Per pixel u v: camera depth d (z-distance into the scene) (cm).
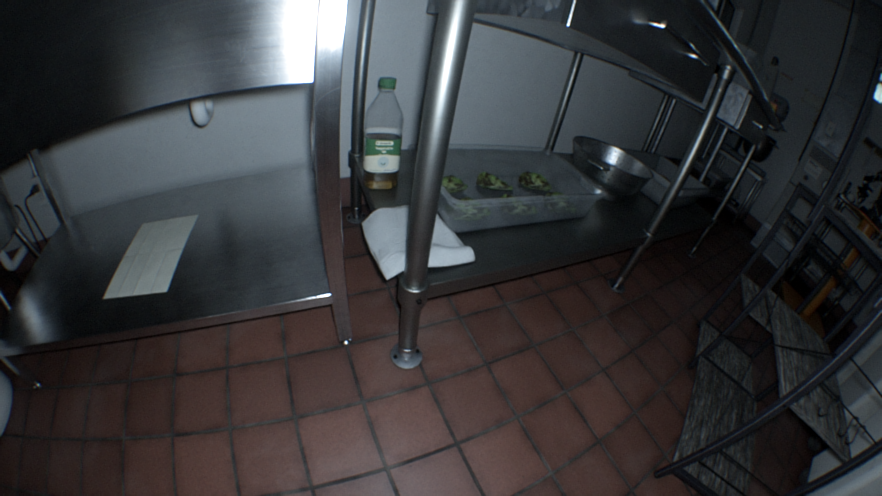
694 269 132.8
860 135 82.9
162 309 43.3
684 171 74.9
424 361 72.4
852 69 72.0
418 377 68.8
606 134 150.4
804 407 27.5
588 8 28.6
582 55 99.4
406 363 70.6
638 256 96.6
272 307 52.5
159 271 49.4
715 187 178.7
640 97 141.4
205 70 23.1
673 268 128.3
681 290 115.7
